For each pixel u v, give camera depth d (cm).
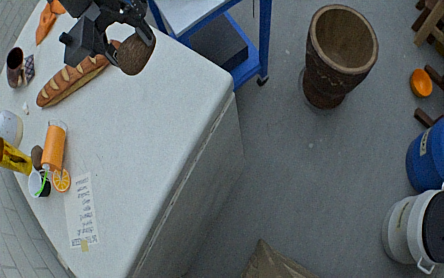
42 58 63.6
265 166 141.6
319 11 112.3
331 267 128.5
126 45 36.3
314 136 145.3
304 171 140.8
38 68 62.7
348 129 146.2
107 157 55.7
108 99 59.2
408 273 125.5
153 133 57.0
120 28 64.3
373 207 135.6
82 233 51.2
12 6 88.0
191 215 81.8
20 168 49.3
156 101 58.8
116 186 54.1
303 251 130.9
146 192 53.9
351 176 139.9
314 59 112.2
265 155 143.0
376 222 133.6
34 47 65.2
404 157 142.0
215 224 134.5
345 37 127.5
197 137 57.5
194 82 59.8
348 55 132.2
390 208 132.3
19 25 103.0
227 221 134.9
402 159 141.8
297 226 134.1
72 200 53.0
